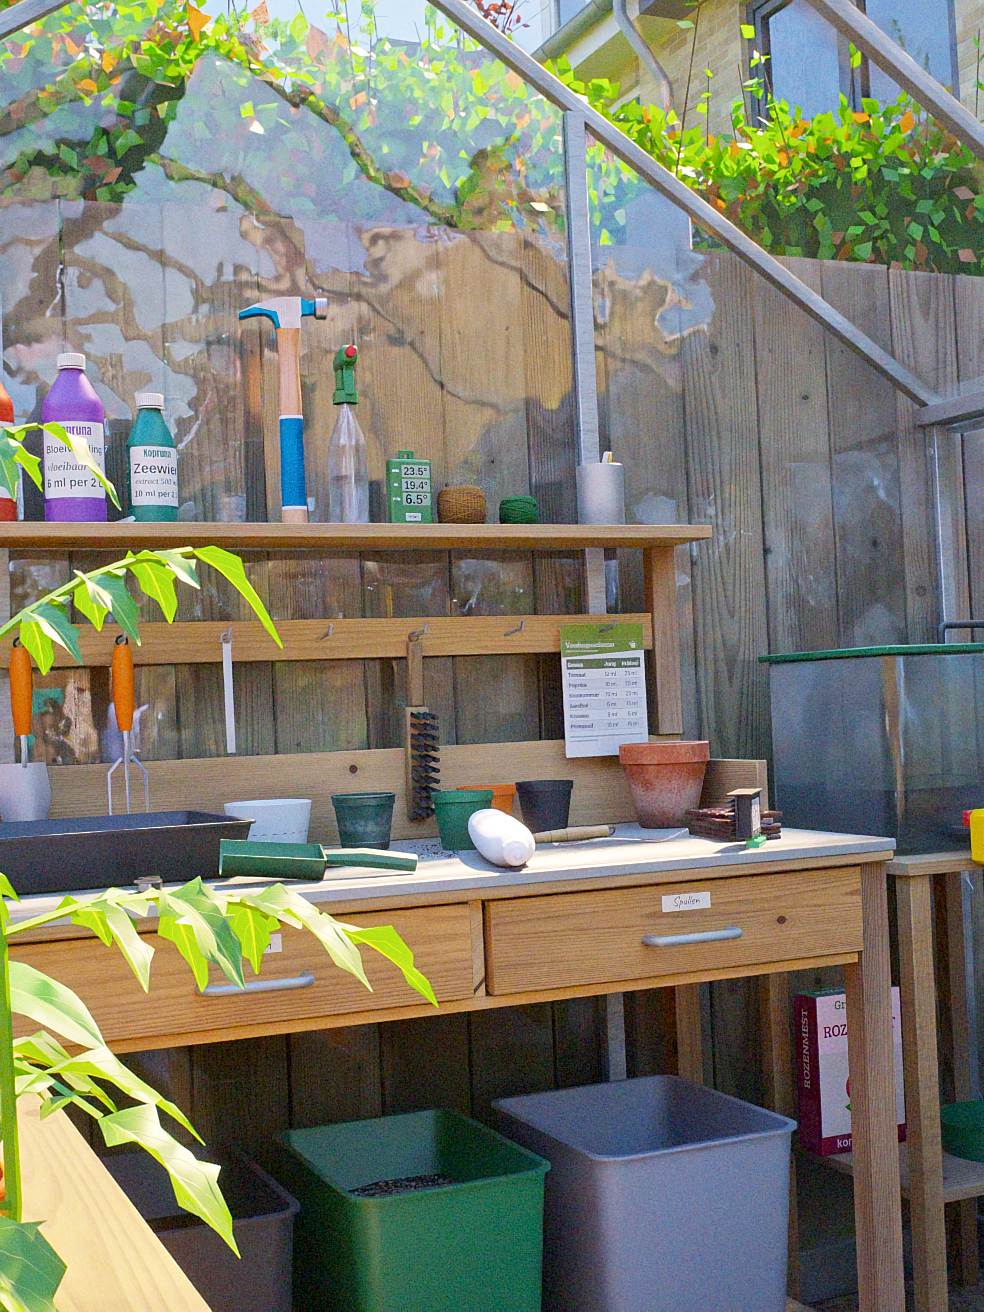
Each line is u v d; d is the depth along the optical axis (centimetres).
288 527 230.3
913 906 233.8
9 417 221.7
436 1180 231.5
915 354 302.6
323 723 253.6
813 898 213.7
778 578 288.2
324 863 193.0
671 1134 248.7
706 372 284.2
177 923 43.2
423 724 246.0
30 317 238.4
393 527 236.6
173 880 199.4
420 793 243.9
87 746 239.0
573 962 199.3
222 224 250.6
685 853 209.4
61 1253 77.4
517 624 257.9
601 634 263.8
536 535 245.8
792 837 225.5
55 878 192.8
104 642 232.0
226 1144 221.0
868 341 292.5
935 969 298.2
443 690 261.8
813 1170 285.7
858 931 216.3
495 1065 262.5
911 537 300.3
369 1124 231.7
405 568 260.1
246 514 250.1
